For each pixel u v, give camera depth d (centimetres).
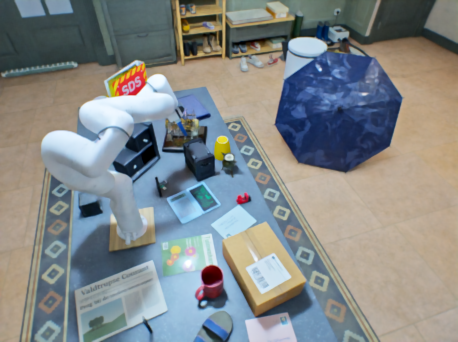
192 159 137.5
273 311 101.5
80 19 358.5
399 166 259.1
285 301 103.8
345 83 234.8
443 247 204.4
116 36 345.9
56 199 234.5
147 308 101.6
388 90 236.3
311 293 105.7
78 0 344.6
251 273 99.4
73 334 96.8
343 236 210.7
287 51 284.9
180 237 121.7
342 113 230.7
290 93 253.7
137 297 104.2
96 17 350.2
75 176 80.1
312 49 263.4
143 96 100.5
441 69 380.3
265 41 426.3
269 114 313.7
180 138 160.6
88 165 71.3
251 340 95.1
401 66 386.4
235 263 102.0
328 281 187.5
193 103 184.9
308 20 435.4
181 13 349.0
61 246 205.6
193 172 144.4
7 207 229.9
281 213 224.1
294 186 243.5
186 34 364.9
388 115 236.8
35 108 323.6
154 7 337.1
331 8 433.6
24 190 241.9
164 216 129.0
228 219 127.5
